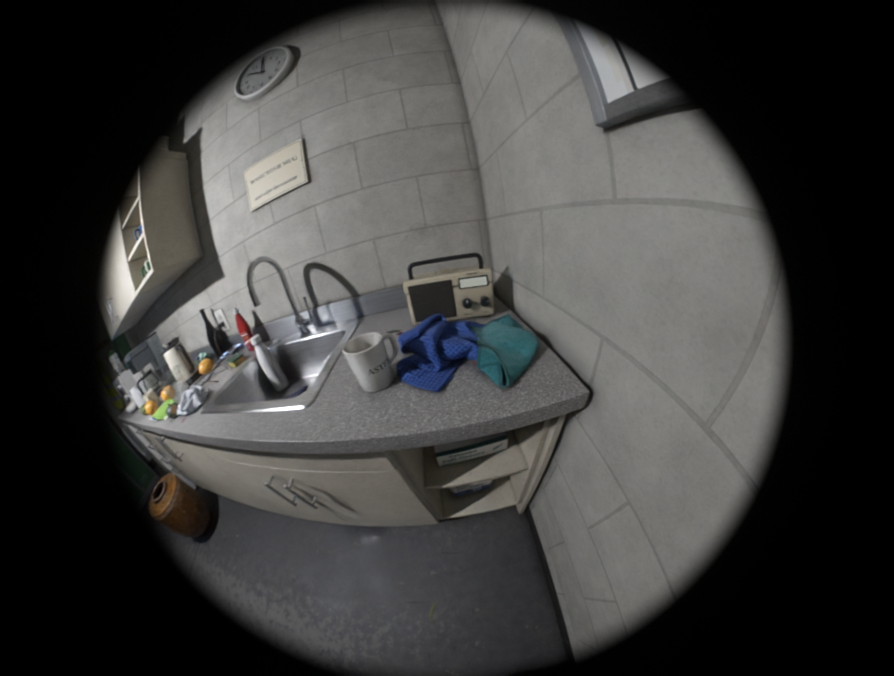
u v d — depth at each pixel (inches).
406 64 13.50
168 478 17.46
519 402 12.38
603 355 10.82
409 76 14.91
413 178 23.84
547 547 19.72
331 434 12.19
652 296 6.47
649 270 6.29
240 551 19.77
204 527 18.85
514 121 11.35
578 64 2.94
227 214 20.69
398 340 21.04
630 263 7.32
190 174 13.66
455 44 10.38
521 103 9.21
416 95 16.97
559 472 17.85
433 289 22.46
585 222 9.57
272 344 29.36
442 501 30.70
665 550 3.55
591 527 10.99
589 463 12.60
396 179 23.67
